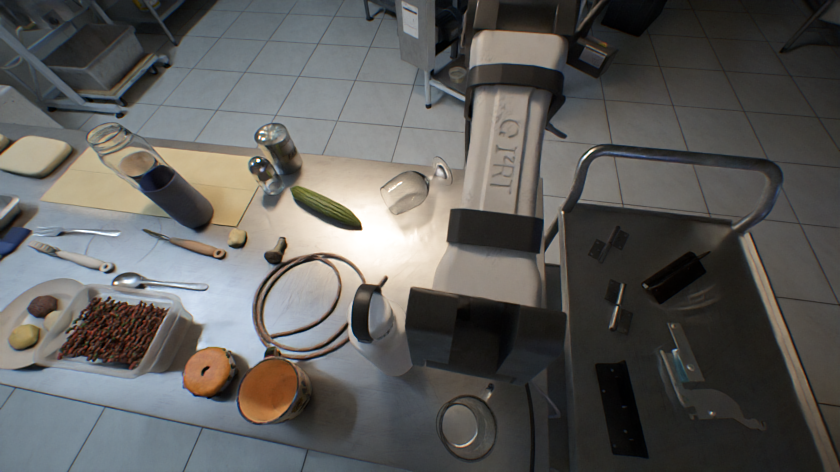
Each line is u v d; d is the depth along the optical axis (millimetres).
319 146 2043
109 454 1233
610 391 541
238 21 2867
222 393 528
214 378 509
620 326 596
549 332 174
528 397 507
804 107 2105
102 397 529
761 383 548
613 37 2574
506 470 466
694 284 641
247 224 695
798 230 1644
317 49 2603
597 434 518
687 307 618
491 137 202
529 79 202
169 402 523
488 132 203
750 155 1908
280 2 3023
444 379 529
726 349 578
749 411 528
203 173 770
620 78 2307
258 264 645
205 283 627
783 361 565
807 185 1786
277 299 607
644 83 2272
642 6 2426
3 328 579
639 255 677
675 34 2574
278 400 514
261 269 639
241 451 1227
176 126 2179
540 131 202
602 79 2307
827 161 1869
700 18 2685
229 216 704
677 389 537
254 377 483
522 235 185
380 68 2447
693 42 2511
